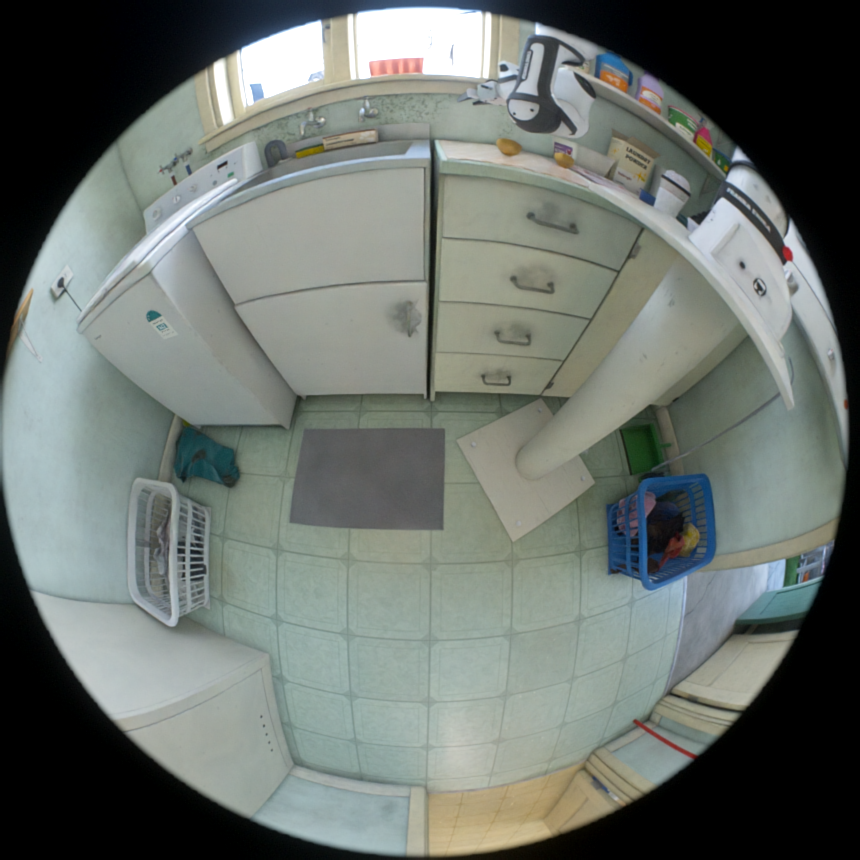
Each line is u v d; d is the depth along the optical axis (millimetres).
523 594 807
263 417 907
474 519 924
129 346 415
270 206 331
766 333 90
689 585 716
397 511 930
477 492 963
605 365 432
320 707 591
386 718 590
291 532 894
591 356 746
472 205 361
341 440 1036
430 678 679
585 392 511
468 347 760
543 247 428
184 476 957
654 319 276
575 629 729
